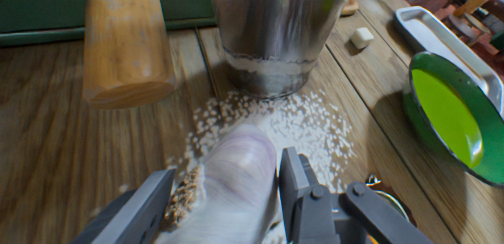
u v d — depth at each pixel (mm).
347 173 136
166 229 63
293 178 73
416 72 222
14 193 72
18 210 71
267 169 82
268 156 85
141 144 97
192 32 153
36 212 72
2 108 84
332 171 132
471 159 165
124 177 87
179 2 131
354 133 161
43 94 93
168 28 140
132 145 95
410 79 163
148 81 67
